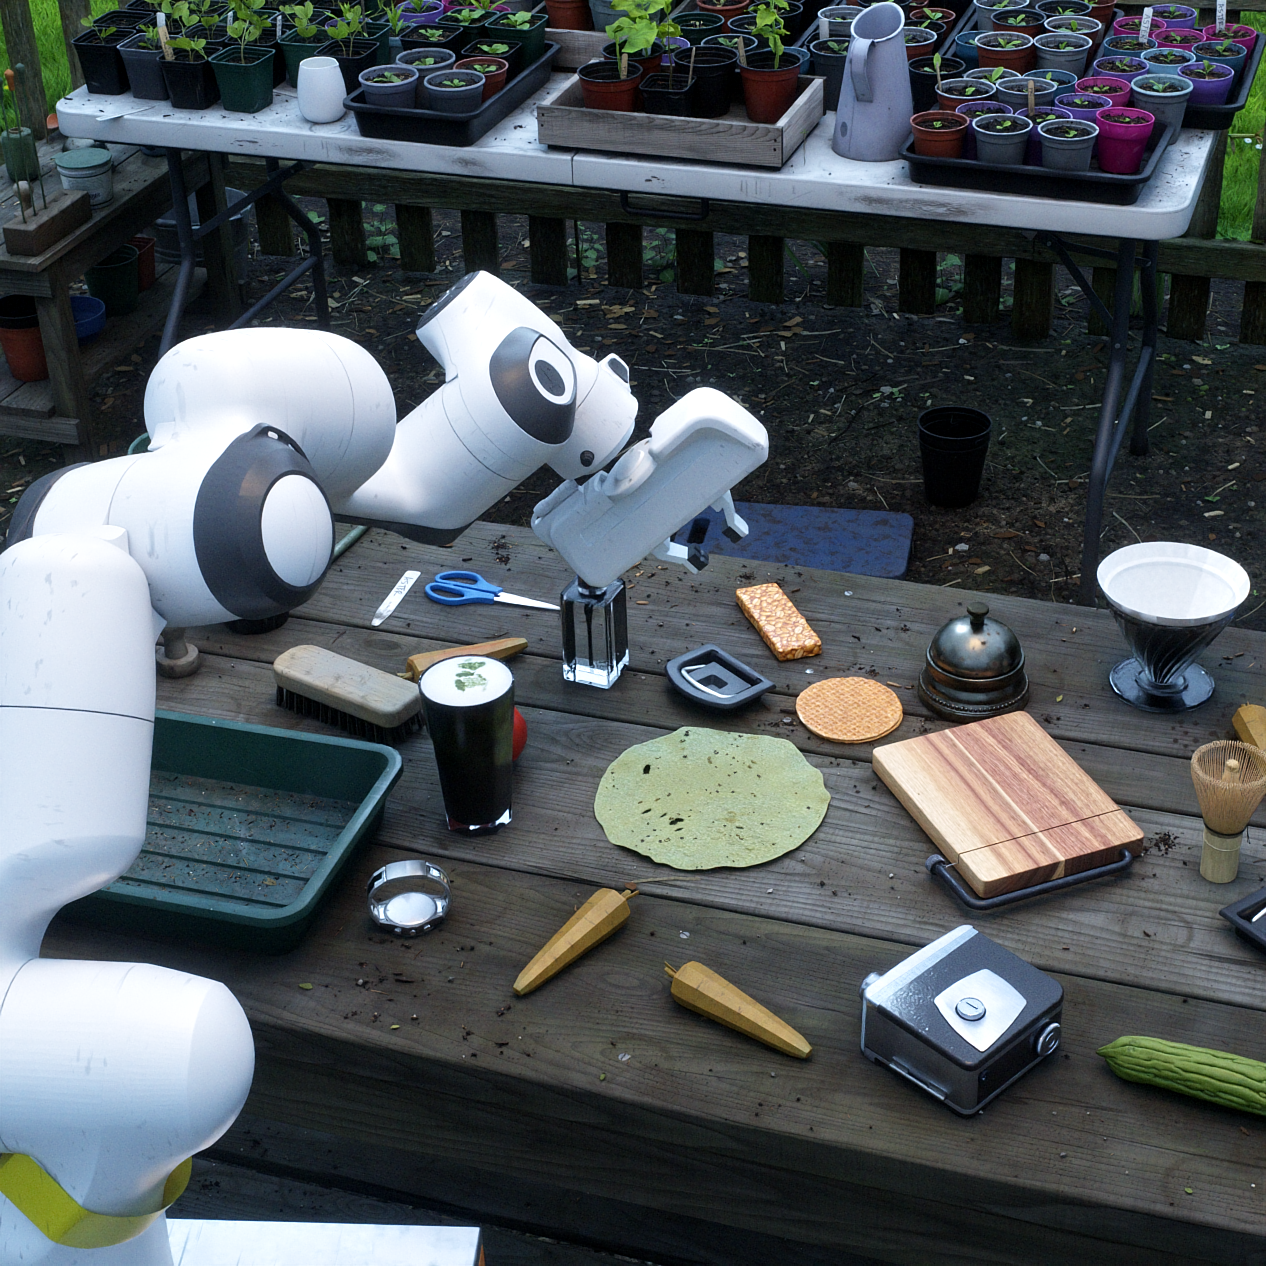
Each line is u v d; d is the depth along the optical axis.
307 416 1.439
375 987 1.715
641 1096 1.608
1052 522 3.910
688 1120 1.598
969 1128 1.572
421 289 4.830
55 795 1.252
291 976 1.729
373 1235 1.601
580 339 4.601
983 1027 1.579
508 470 1.706
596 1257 2.185
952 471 3.911
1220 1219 1.494
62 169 4.026
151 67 3.641
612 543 1.874
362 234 4.873
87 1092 1.224
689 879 1.815
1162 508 3.940
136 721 1.290
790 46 3.729
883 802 1.897
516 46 3.615
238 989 1.718
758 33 3.615
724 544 3.822
